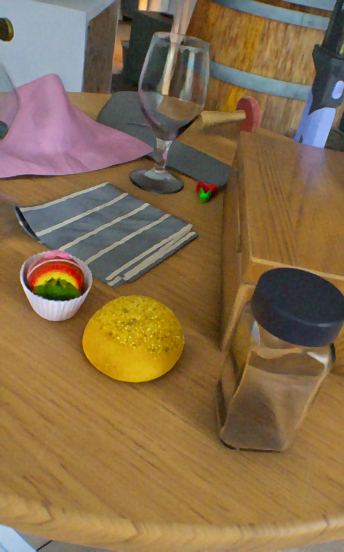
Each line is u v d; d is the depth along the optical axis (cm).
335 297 27.4
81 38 91.4
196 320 41.4
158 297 43.0
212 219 56.9
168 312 36.6
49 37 91.5
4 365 33.6
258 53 151.7
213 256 50.3
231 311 36.8
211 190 60.8
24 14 89.5
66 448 29.4
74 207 51.7
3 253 44.0
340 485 30.8
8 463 27.9
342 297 27.5
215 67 158.3
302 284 27.9
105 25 113.2
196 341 39.3
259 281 27.4
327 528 28.8
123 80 376.6
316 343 25.9
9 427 29.8
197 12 164.6
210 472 29.8
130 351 33.2
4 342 35.4
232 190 52.8
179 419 32.7
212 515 27.6
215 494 28.7
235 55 154.2
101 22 106.9
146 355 33.3
